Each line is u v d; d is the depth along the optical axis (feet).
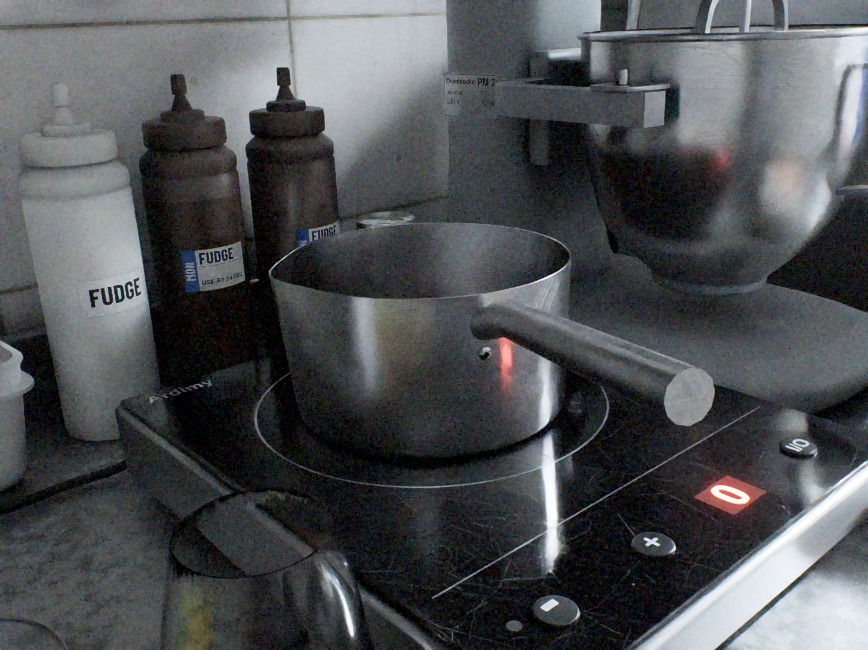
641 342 2.177
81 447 2.070
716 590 1.178
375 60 2.930
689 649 1.188
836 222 3.148
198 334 2.228
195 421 1.699
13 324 2.312
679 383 0.920
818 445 1.528
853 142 1.974
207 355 2.249
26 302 2.322
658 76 1.925
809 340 2.150
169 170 2.088
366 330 1.444
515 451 1.542
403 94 3.046
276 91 2.697
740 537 1.270
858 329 2.221
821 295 3.258
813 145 1.913
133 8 2.341
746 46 1.830
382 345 1.444
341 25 2.806
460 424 1.492
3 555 1.654
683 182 1.984
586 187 2.697
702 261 2.114
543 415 1.590
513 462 1.504
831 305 2.394
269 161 2.276
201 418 1.711
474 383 1.472
